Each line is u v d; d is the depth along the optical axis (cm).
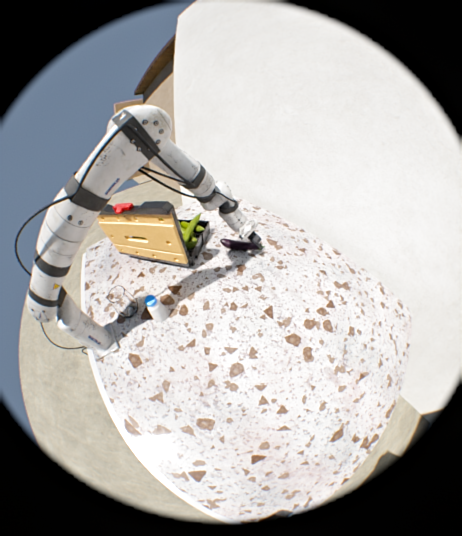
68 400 42.9
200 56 55.2
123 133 11.3
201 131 129.1
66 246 14.9
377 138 31.7
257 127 84.6
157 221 43.0
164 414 24.7
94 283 56.6
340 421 17.9
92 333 29.8
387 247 54.2
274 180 101.6
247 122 87.3
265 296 55.7
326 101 39.2
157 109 11.7
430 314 27.5
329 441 13.4
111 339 38.3
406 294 46.6
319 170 71.2
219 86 76.9
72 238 15.3
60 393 43.1
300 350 39.6
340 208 72.3
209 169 153.7
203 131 127.1
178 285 58.9
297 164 80.6
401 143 21.2
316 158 68.2
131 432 17.2
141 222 44.7
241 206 113.4
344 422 17.0
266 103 66.1
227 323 47.9
